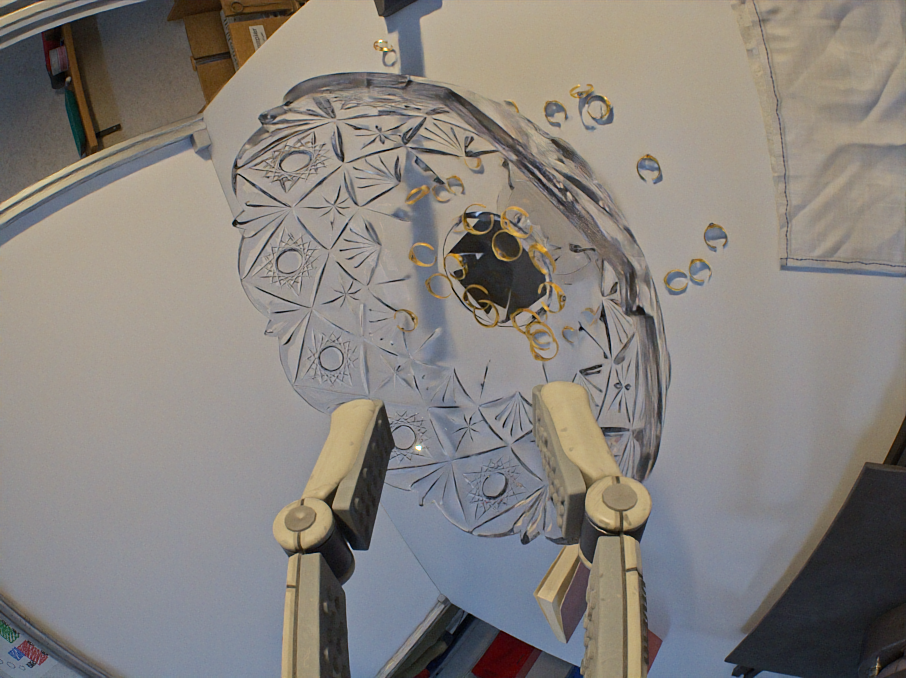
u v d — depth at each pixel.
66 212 0.404
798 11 0.115
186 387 0.599
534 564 0.656
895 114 0.106
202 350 0.617
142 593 0.514
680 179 0.222
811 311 0.203
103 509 0.476
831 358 0.205
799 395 0.234
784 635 0.296
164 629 0.538
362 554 0.949
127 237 0.491
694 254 0.243
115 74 0.694
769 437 0.267
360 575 0.948
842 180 0.151
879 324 0.170
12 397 0.358
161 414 0.564
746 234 0.212
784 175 0.175
